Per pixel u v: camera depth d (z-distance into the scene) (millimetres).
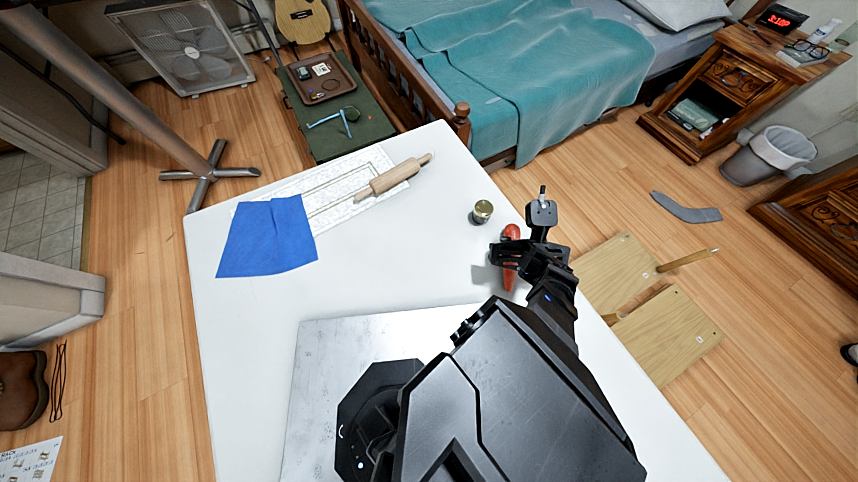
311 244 615
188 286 1295
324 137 1301
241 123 1811
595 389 155
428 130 794
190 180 1586
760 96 1322
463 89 1222
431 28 1378
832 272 1347
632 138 1804
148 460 993
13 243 1383
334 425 448
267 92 1963
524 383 122
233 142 1731
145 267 1335
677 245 1439
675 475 438
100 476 971
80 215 1465
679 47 1458
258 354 511
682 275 1361
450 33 1411
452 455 106
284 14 1862
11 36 1432
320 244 618
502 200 683
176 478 971
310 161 1668
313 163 1661
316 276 583
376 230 637
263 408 471
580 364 169
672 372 1128
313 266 593
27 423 1017
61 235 1408
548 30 1441
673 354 1160
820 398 1120
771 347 1209
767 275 1368
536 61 1315
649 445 456
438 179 711
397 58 1230
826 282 1356
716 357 1186
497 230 642
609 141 1788
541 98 1196
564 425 115
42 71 1514
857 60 1311
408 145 765
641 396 489
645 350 1166
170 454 1002
